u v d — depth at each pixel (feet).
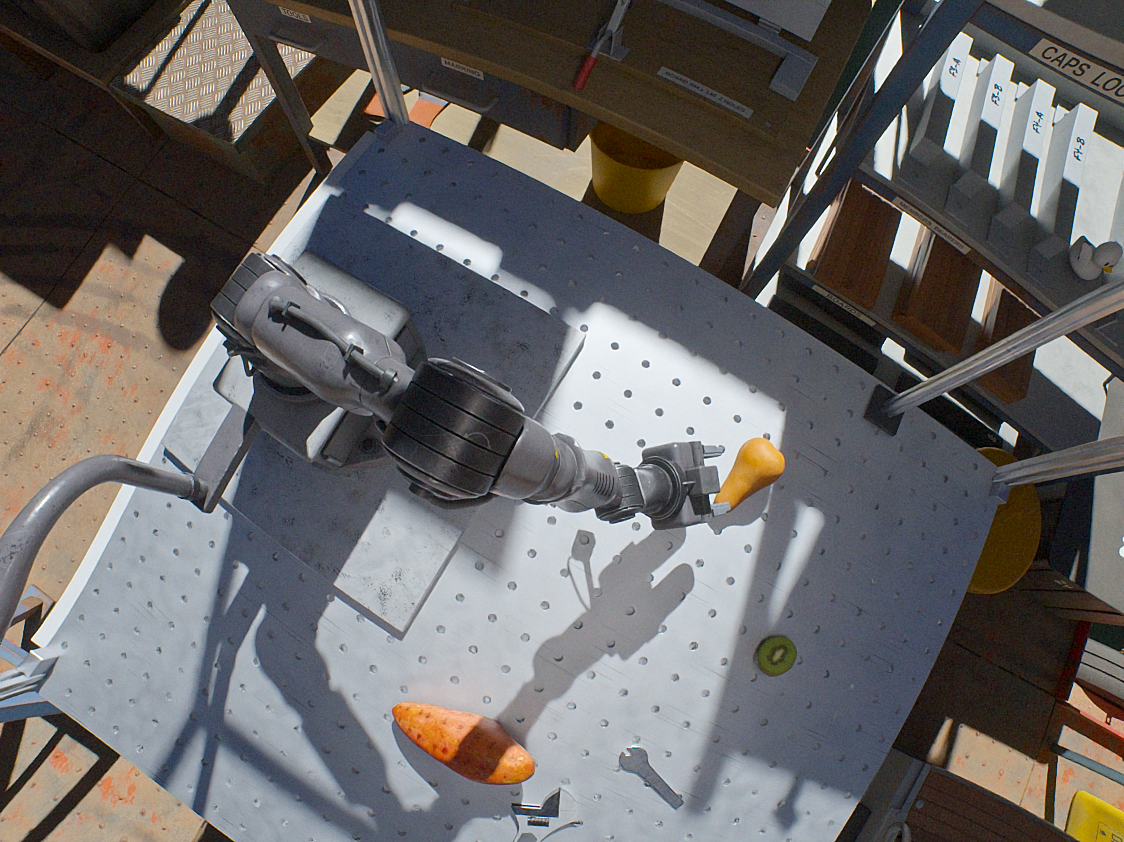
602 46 2.854
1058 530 4.088
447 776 2.437
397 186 3.040
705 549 2.738
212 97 4.852
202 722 2.381
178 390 2.740
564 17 2.910
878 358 5.240
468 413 1.101
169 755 2.325
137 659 2.415
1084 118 2.876
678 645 2.638
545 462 1.287
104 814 4.268
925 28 1.922
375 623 2.573
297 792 2.350
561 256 3.001
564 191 5.058
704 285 3.016
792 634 2.674
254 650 2.492
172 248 5.505
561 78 2.869
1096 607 4.441
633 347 2.921
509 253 2.988
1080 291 2.815
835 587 2.732
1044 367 4.033
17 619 4.274
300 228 2.969
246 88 4.887
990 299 4.036
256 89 4.886
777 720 2.580
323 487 2.638
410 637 2.571
